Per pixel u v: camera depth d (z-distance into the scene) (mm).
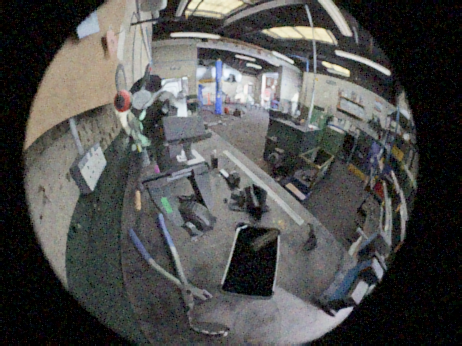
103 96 249
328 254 228
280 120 1832
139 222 358
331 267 183
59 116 63
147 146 783
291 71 5570
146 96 556
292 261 251
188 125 167
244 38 3447
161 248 294
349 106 1877
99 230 199
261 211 376
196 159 689
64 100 66
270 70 7937
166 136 144
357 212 1081
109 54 200
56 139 84
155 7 235
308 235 313
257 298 158
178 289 195
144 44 1153
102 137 344
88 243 127
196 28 2513
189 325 96
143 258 253
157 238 321
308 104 3388
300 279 194
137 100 535
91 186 192
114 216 320
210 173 609
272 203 450
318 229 322
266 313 129
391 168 475
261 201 402
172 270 241
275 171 2109
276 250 266
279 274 226
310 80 2897
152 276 212
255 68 8650
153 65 3063
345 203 1311
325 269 188
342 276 124
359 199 1282
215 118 5262
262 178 578
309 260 237
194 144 886
